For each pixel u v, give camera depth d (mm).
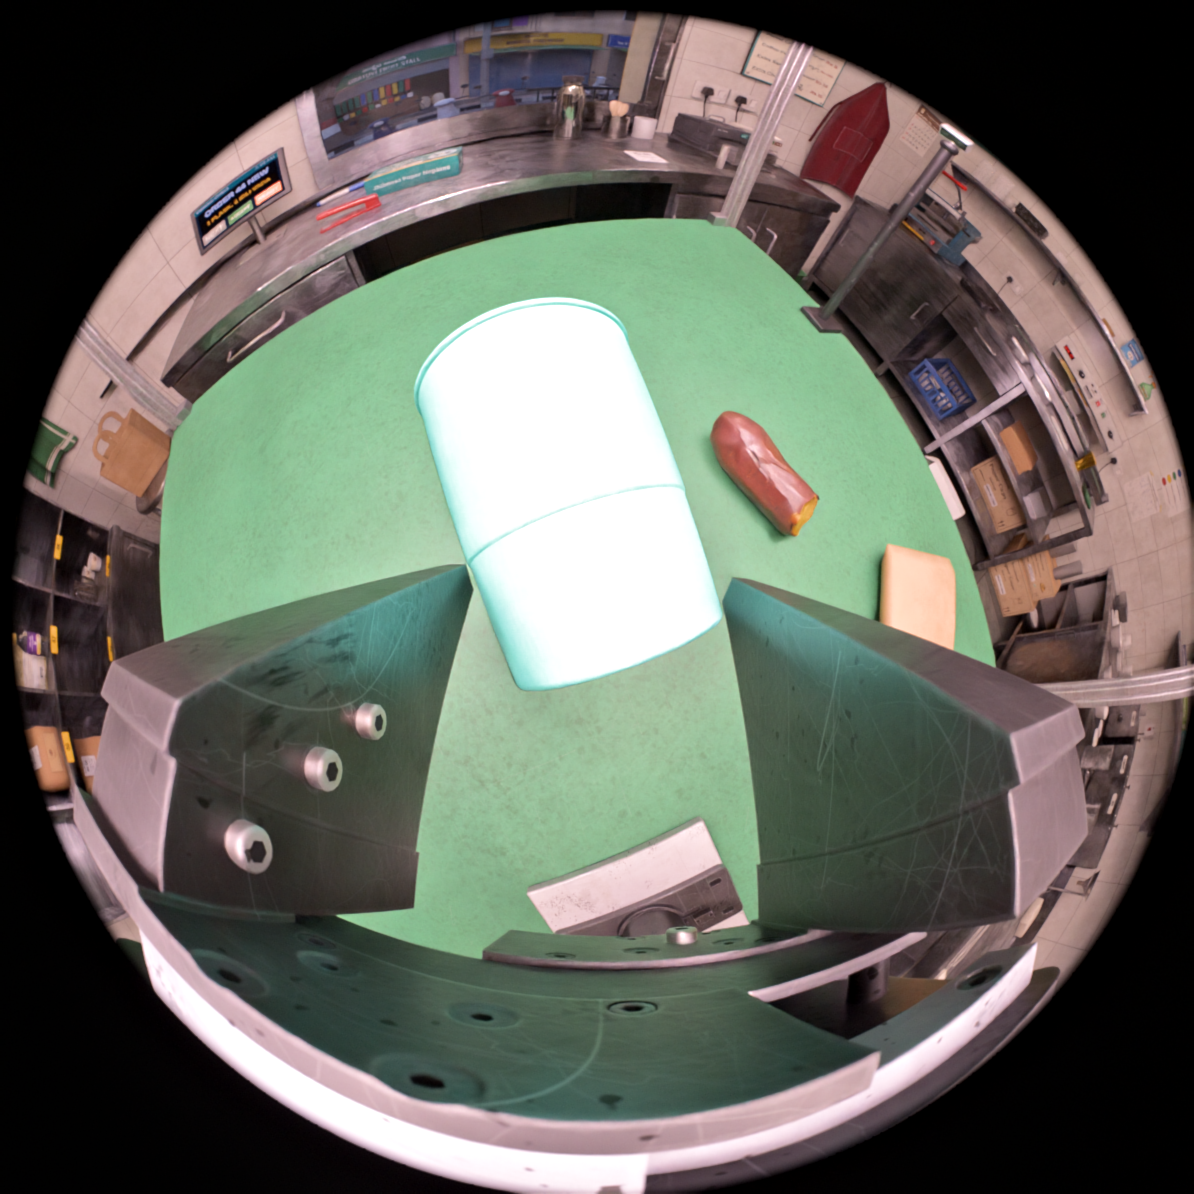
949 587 368
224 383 355
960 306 768
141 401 208
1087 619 860
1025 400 952
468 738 337
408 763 68
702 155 477
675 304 440
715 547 388
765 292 471
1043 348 625
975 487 1320
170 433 543
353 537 351
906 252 821
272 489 346
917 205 622
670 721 358
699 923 297
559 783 339
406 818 64
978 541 1486
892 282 1027
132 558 591
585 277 434
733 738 362
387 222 349
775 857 62
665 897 307
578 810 337
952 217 559
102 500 445
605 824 337
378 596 60
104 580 430
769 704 77
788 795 63
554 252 441
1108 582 649
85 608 319
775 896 58
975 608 428
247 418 353
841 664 52
